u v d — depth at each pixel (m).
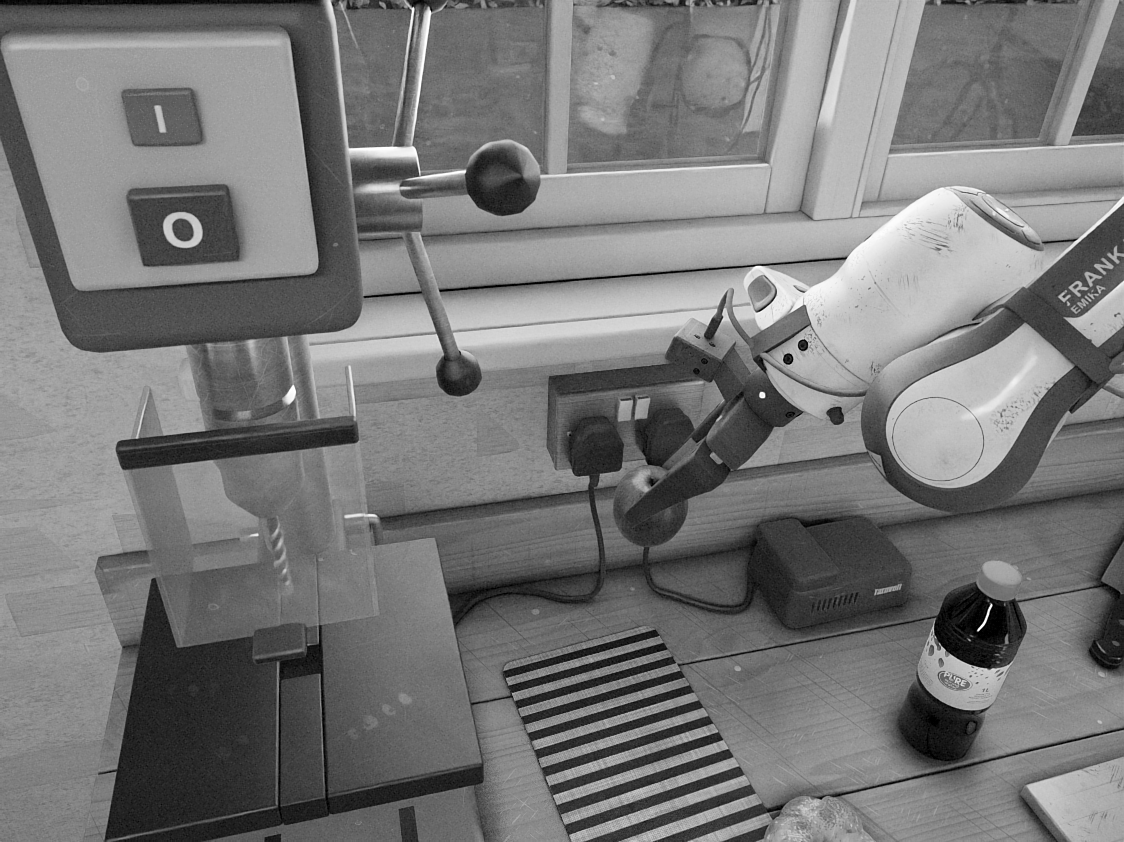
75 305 0.308
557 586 0.937
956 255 0.539
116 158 0.270
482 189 0.289
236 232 0.291
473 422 0.839
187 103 0.263
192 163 0.276
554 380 0.822
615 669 0.842
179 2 0.268
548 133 0.818
